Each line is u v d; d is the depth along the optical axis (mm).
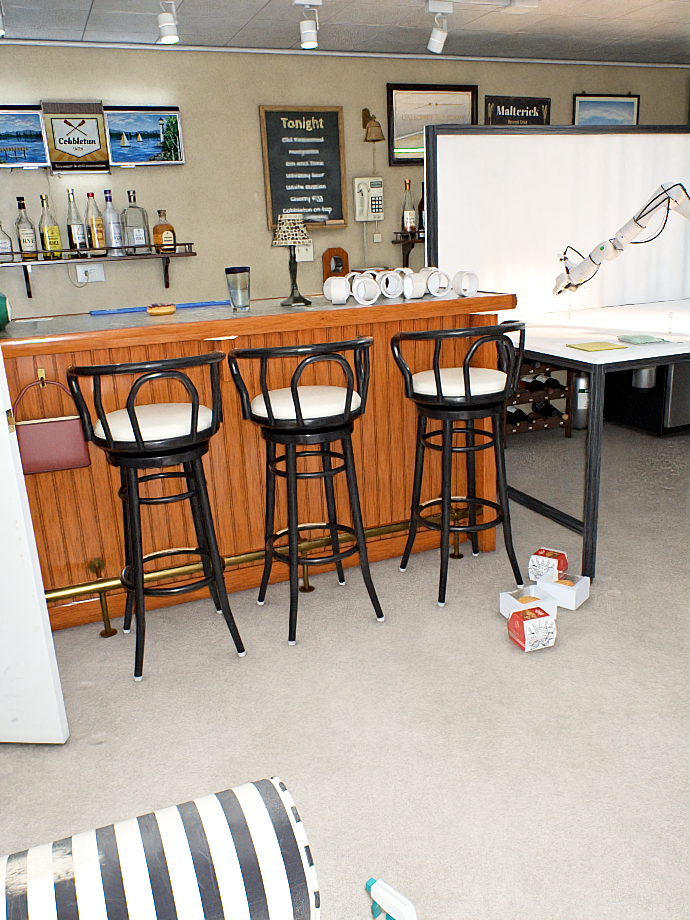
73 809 1883
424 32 3701
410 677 2364
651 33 3949
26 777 2005
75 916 873
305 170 4086
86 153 3602
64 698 2344
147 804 1888
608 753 1987
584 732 2072
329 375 2914
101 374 2141
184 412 2370
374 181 4216
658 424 4721
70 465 2553
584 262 3291
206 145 3877
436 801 1851
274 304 3000
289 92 3964
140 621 2402
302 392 2567
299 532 3033
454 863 1669
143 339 2432
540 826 1759
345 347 2335
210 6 3108
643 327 3307
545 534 3387
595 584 2903
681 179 4093
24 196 3630
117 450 2250
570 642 2515
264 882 932
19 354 2307
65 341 2347
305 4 2927
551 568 2894
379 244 4357
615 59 4562
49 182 3640
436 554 3237
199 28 3427
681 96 4868
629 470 4180
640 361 2727
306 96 4001
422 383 2684
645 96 4769
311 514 3033
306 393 2549
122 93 3676
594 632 2568
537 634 2459
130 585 2433
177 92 3765
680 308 3899
